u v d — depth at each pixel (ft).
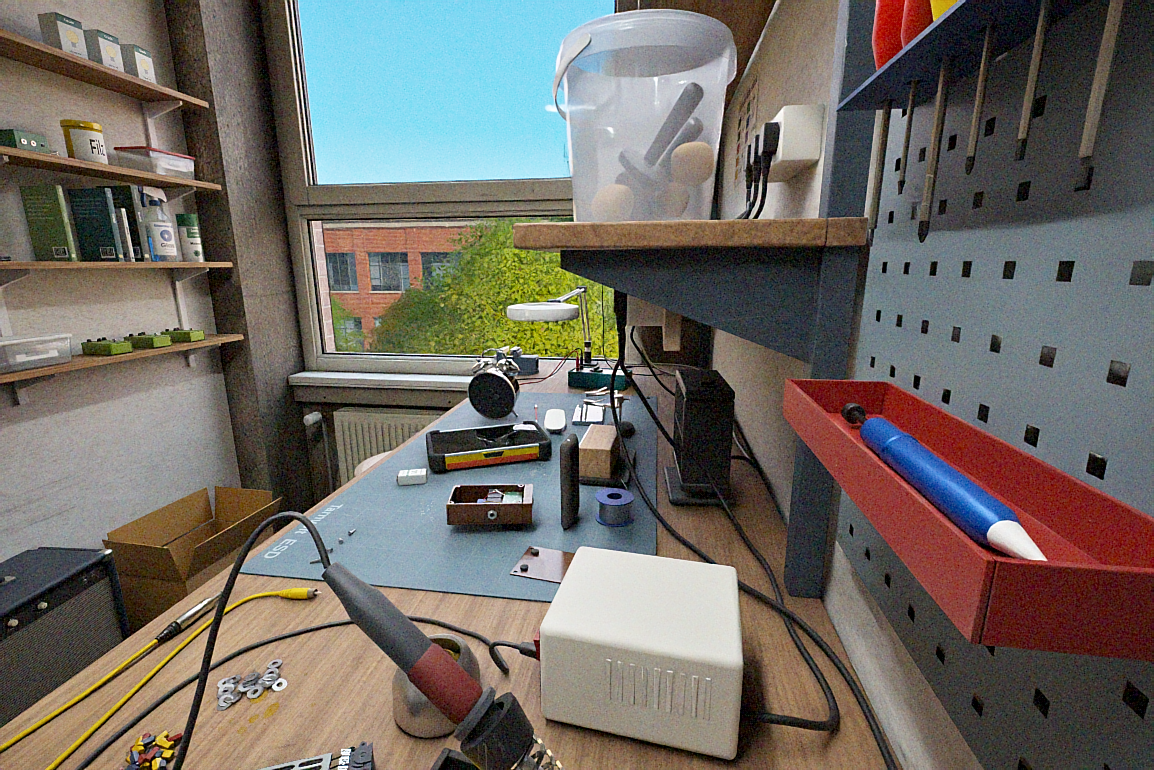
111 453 5.957
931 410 1.083
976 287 0.966
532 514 2.510
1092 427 0.703
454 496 2.444
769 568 2.018
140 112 6.171
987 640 0.541
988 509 0.696
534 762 0.966
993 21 0.786
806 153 2.184
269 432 7.710
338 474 8.602
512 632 1.721
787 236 1.600
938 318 1.092
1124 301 0.661
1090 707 0.693
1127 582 0.507
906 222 1.247
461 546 2.229
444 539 2.286
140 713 1.402
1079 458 0.722
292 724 1.382
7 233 4.951
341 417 7.870
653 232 1.657
